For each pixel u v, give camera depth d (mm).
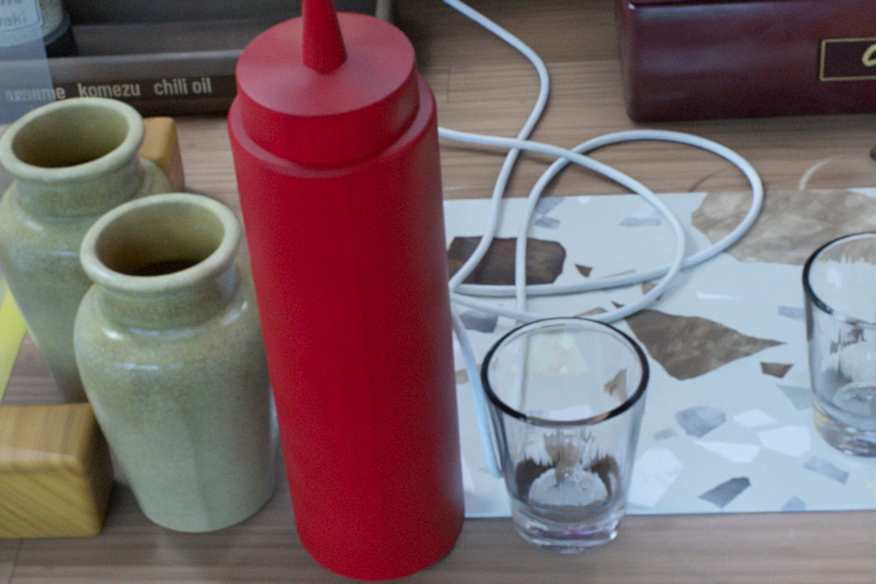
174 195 563
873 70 738
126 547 585
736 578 554
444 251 501
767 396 616
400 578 565
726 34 732
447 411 534
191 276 529
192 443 555
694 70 742
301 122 451
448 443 542
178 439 553
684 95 750
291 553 578
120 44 839
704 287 666
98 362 546
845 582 549
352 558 557
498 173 739
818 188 714
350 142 455
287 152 459
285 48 470
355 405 511
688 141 744
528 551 570
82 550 586
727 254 681
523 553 569
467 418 619
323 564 567
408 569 561
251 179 469
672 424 608
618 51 802
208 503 577
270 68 464
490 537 576
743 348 637
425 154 469
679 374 628
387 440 522
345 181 457
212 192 745
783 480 583
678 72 743
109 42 841
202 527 586
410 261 484
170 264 584
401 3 861
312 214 465
